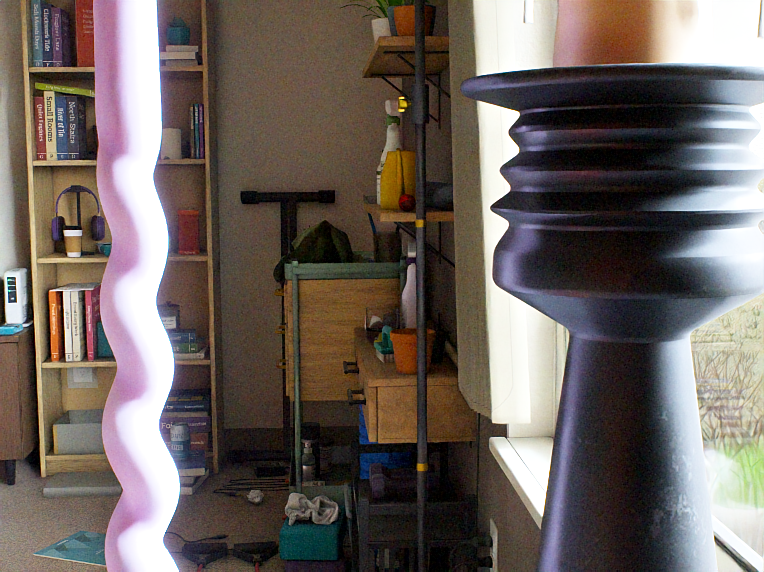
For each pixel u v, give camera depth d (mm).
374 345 2536
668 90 203
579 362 233
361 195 4098
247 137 4051
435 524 2303
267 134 4054
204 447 3857
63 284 4044
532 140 224
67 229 3764
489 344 1803
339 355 3101
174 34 3772
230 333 4124
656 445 226
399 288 3090
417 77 2009
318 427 3391
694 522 229
